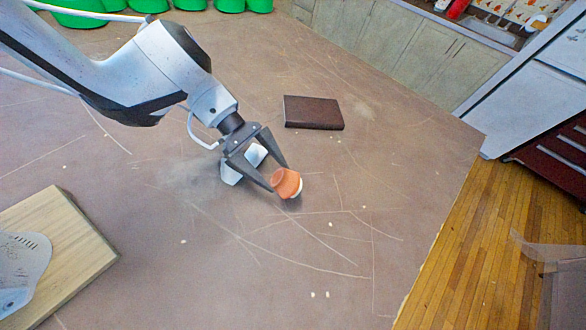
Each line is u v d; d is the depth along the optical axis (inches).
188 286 15.98
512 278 56.62
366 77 40.18
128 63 10.01
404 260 20.07
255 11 49.43
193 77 11.64
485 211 68.96
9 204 17.20
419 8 72.83
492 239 62.94
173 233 18.01
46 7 9.61
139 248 16.92
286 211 20.99
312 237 19.87
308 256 18.78
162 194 19.87
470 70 72.57
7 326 12.69
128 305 14.74
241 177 22.43
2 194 17.55
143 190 19.79
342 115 31.85
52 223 16.30
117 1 37.94
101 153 21.31
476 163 82.82
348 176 25.01
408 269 19.62
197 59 11.20
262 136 17.69
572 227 71.32
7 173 18.61
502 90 67.89
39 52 7.59
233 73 33.51
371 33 89.76
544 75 59.80
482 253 59.56
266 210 20.69
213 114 14.57
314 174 24.33
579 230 71.05
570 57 54.95
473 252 59.26
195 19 42.39
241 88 31.57
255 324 15.31
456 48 72.01
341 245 19.89
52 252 15.22
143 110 11.05
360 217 22.01
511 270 57.97
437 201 25.06
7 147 20.01
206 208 19.79
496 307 51.39
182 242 17.70
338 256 19.23
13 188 17.97
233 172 21.99
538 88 61.97
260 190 21.89
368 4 84.48
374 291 17.99
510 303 52.54
